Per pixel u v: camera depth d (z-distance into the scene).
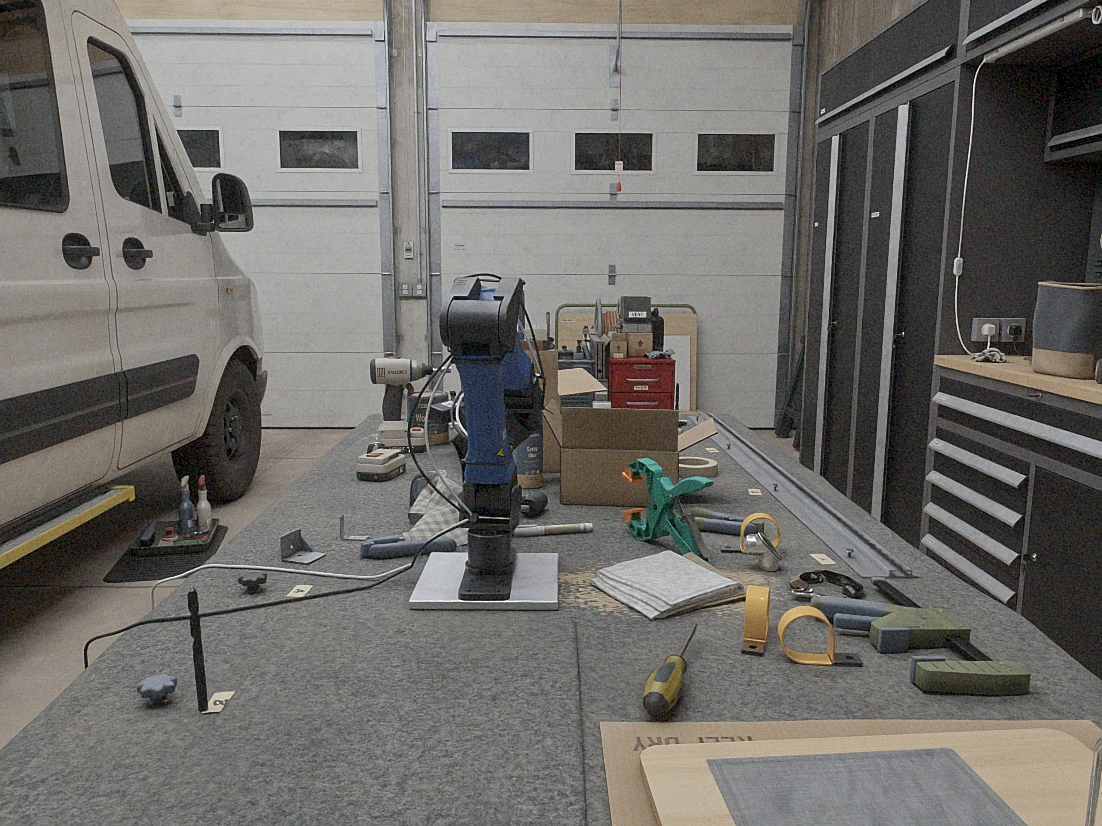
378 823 0.705
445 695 0.917
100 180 3.224
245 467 4.804
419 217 6.599
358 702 0.901
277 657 1.005
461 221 6.555
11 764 0.792
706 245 6.617
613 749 0.817
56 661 2.771
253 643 1.054
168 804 0.728
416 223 6.625
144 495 4.799
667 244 6.611
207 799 0.735
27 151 2.885
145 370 3.507
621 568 1.255
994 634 1.091
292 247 6.565
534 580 1.234
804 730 0.851
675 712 0.894
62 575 3.545
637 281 6.653
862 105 3.939
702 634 1.087
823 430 4.433
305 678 0.952
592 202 6.519
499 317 1.111
